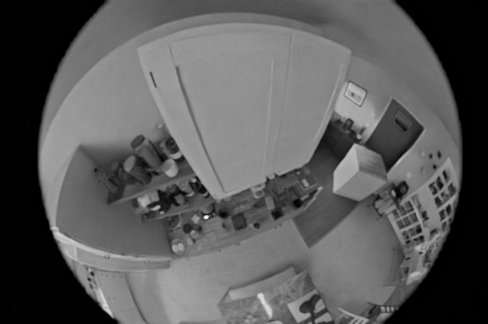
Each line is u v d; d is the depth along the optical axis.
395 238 1.178
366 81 1.534
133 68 0.301
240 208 1.285
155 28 0.226
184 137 0.354
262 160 0.652
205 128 0.375
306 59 0.313
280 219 1.197
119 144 0.493
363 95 1.747
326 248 1.563
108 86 0.268
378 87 1.340
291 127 0.549
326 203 2.113
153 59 0.165
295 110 0.477
